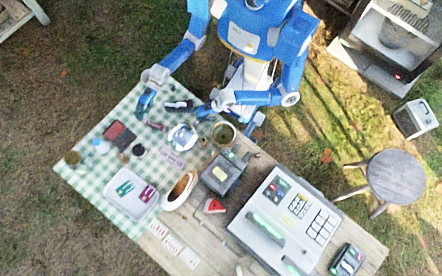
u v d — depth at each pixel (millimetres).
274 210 1611
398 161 2028
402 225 2512
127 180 1814
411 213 2539
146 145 1868
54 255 2427
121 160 1827
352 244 1714
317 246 1571
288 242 1537
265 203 1619
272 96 1742
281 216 1604
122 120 1905
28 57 2832
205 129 1898
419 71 2495
